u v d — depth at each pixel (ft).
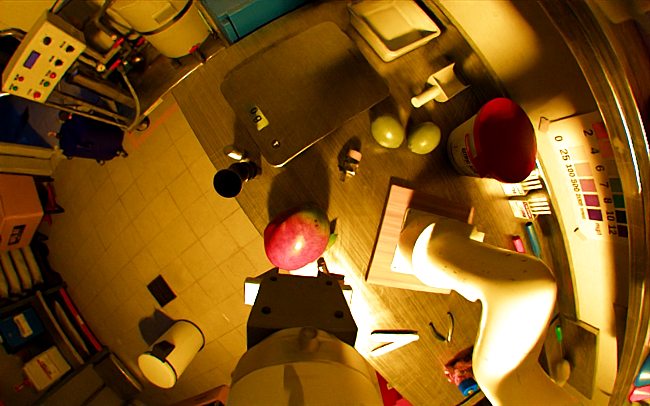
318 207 1.108
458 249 0.892
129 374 3.916
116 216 3.901
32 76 1.072
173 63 3.212
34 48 0.883
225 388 4.147
